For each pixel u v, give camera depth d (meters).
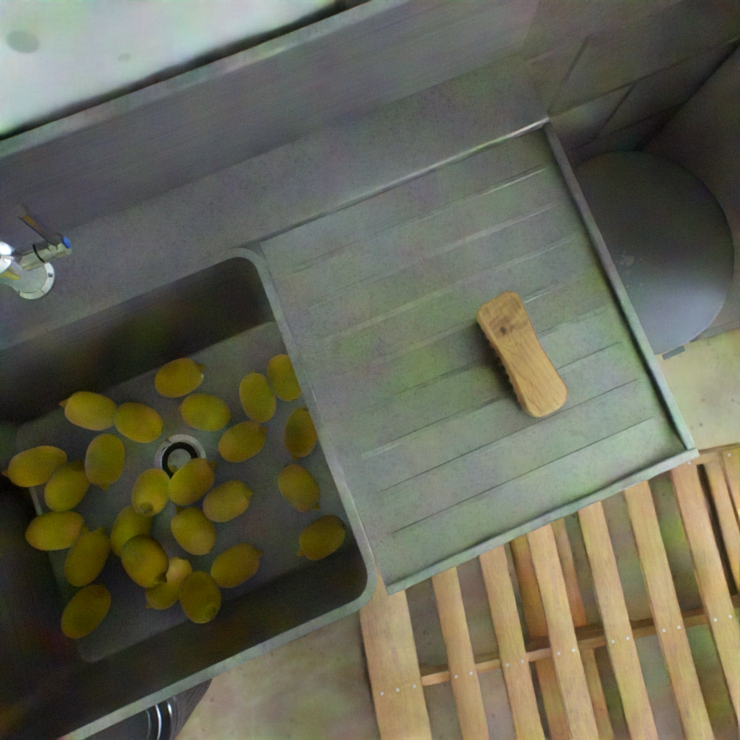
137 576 0.813
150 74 0.547
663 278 1.097
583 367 0.678
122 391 0.945
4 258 0.596
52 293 0.673
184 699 1.249
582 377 0.677
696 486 1.436
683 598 1.509
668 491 1.543
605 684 1.480
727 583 1.516
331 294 0.683
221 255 0.682
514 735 1.461
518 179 0.704
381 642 1.379
